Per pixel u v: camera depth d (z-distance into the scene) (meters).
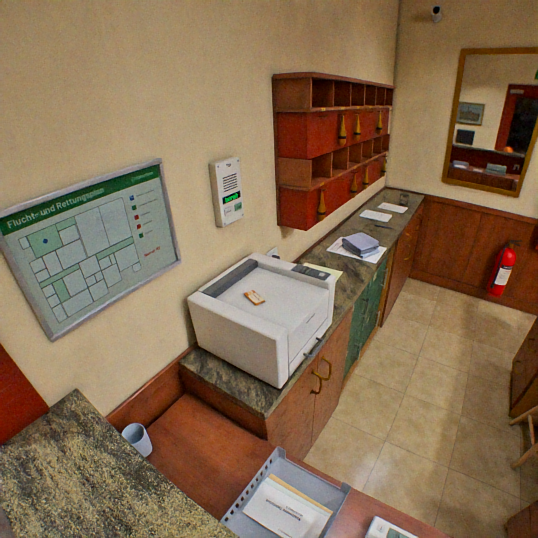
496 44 1.783
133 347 0.893
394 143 2.574
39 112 0.505
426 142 2.412
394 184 2.762
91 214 0.664
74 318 0.692
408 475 1.456
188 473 0.862
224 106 0.923
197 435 0.980
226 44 0.837
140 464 0.570
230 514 0.728
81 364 0.746
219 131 0.942
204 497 0.798
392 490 1.397
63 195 0.592
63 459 0.564
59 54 0.499
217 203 1.006
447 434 1.635
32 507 0.478
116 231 0.736
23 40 0.447
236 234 1.175
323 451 1.625
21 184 0.518
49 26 0.470
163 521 0.475
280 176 1.269
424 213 2.727
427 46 2.027
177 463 0.889
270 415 0.923
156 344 0.974
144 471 0.557
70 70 0.525
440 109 2.214
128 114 0.669
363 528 0.709
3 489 0.501
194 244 1.003
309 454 1.614
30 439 0.597
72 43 0.510
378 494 1.387
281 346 0.858
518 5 1.623
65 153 0.575
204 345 1.087
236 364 1.020
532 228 2.210
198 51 0.767
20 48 0.447
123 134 0.677
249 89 0.989
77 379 0.743
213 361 1.064
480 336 2.320
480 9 1.736
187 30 0.713
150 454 0.911
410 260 2.828
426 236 2.819
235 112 0.972
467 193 2.413
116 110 0.640
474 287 2.744
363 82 1.355
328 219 1.884
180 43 0.711
